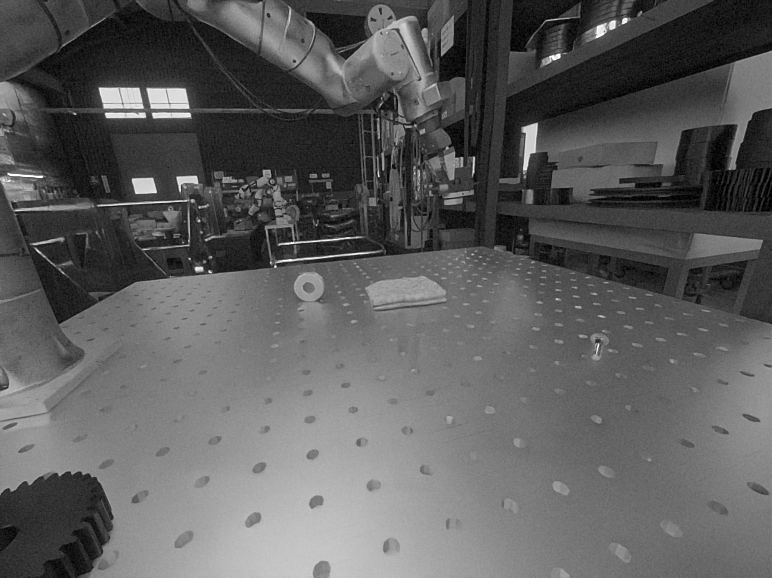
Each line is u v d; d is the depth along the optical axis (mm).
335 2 7147
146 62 11000
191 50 11221
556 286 759
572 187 1173
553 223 1830
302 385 412
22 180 9055
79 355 471
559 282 794
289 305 717
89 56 10566
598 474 265
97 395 410
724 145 938
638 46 881
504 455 289
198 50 11286
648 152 1105
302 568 208
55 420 371
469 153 2559
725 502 235
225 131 12193
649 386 375
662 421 319
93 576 208
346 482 270
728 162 955
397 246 3135
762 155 802
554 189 1155
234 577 205
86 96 10851
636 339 487
